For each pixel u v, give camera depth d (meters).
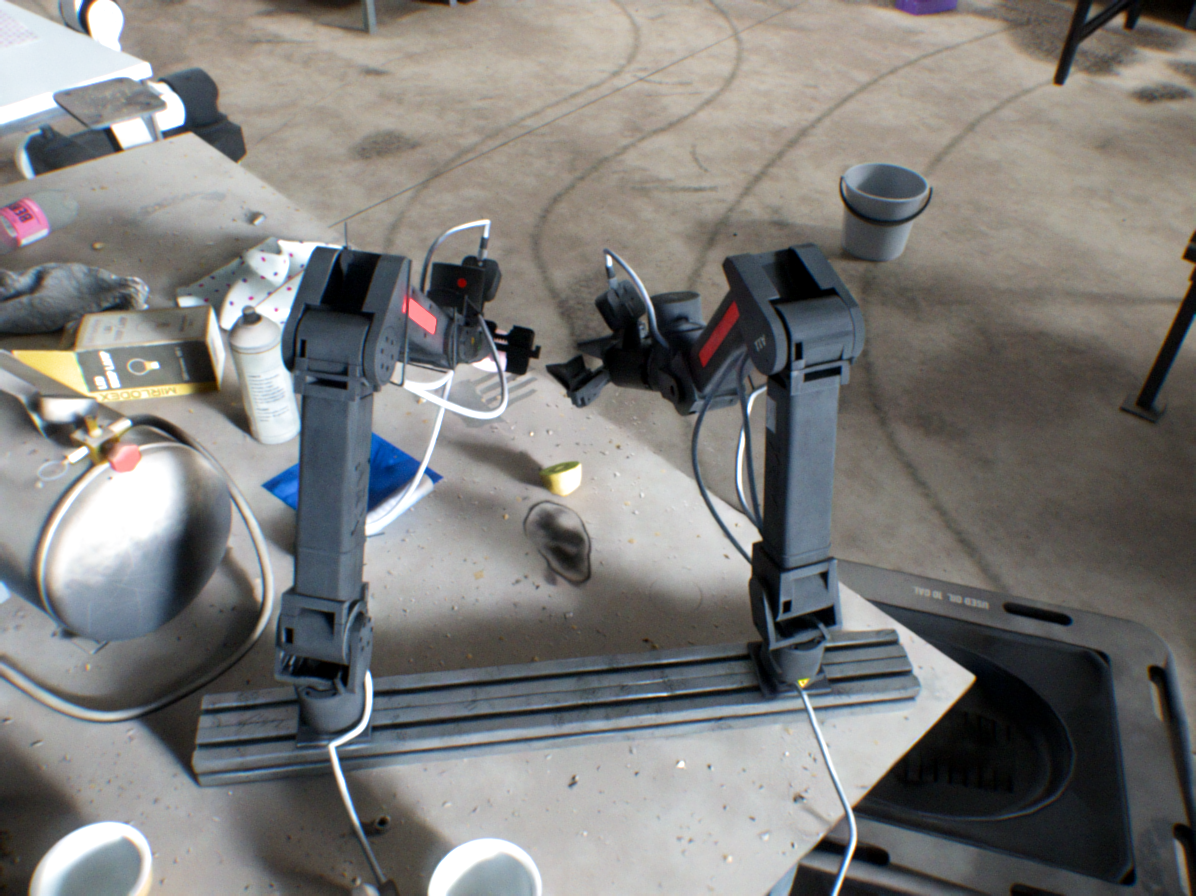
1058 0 5.696
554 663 1.073
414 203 3.751
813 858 1.664
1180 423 2.886
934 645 2.032
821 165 4.071
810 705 1.023
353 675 0.947
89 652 1.108
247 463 1.356
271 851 0.953
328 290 0.927
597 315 3.226
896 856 1.669
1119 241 3.665
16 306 1.563
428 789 1.005
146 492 1.020
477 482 1.339
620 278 3.395
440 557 1.237
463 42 4.998
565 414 1.449
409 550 1.245
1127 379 3.038
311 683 0.958
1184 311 2.708
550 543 1.259
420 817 0.982
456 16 5.277
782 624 1.025
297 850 0.955
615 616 1.175
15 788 0.995
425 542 1.255
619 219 3.698
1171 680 1.948
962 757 1.894
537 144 4.153
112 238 1.785
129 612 1.047
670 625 1.167
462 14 5.302
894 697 1.067
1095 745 1.851
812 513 0.953
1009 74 4.855
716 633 1.160
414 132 4.210
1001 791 1.845
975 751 1.905
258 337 1.285
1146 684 1.939
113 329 1.425
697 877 0.944
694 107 4.472
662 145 4.174
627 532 1.277
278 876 0.935
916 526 2.550
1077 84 4.781
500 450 1.388
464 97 4.493
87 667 1.102
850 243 3.523
